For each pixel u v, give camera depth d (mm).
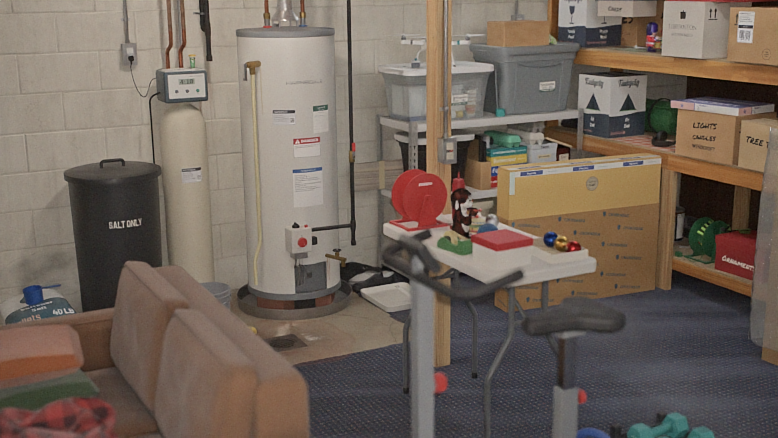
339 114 5747
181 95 4977
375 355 4636
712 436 3014
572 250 3547
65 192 5105
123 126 5178
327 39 4981
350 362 4553
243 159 5153
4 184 4955
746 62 4803
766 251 4984
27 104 4927
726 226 5430
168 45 5031
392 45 5815
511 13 6157
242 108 5062
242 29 5027
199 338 2648
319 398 4163
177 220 5142
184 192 5102
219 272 5602
